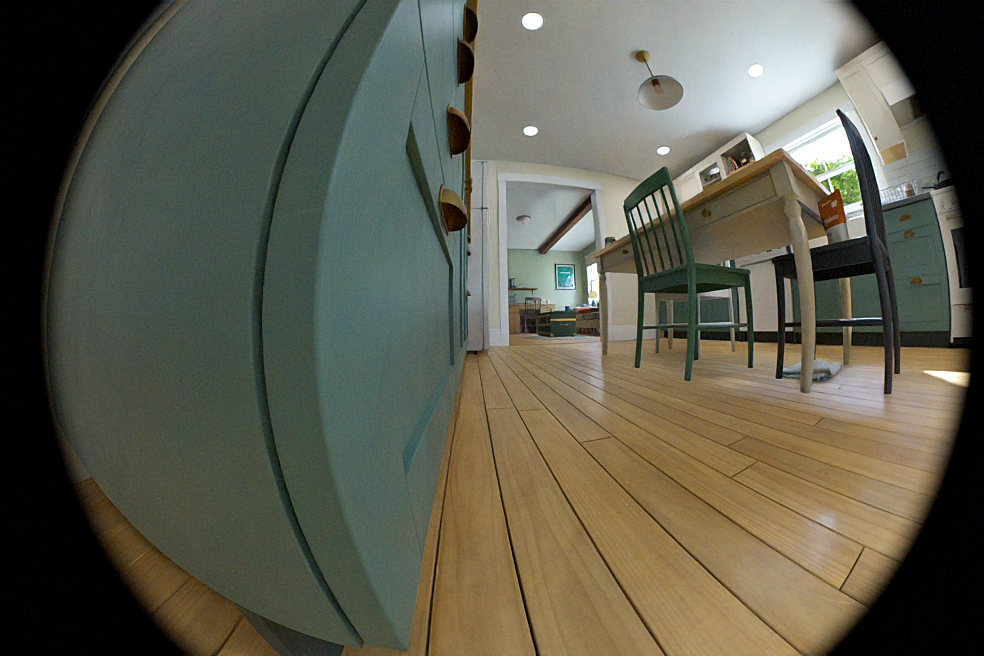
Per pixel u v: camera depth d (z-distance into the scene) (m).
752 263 1.677
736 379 0.737
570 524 0.236
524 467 0.380
